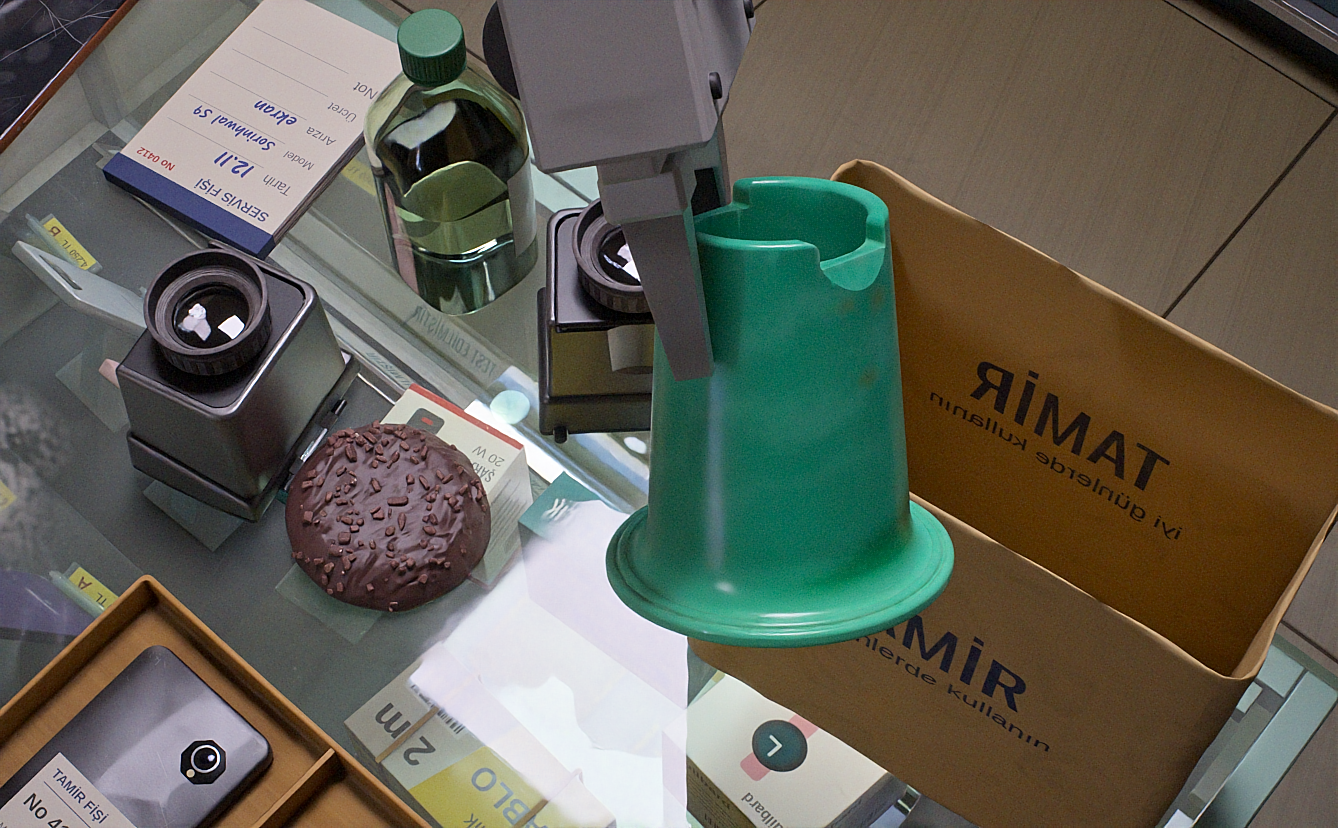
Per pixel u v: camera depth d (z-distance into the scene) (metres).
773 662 0.810
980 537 0.626
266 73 1.008
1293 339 2.053
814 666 0.789
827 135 2.190
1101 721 0.674
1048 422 0.756
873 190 0.711
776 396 0.473
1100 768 0.703
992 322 0.727
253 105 0.998
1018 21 2.274
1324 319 2.066
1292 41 2.238
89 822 0.804
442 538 0.866
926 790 0.812
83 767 0.817
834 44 2.257
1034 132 2.191
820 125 2.198
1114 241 2.117
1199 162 2.170
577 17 0.412
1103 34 2.264
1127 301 0.669
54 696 0.844
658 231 0.447
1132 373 0.698
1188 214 2.134
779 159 2.174
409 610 0.865
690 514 0.494
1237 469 0.703
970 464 0.814
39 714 0.840
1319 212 2.136
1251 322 2.064
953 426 0.799
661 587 0.504
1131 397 0.709
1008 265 0.695
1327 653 1.876
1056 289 0.688
